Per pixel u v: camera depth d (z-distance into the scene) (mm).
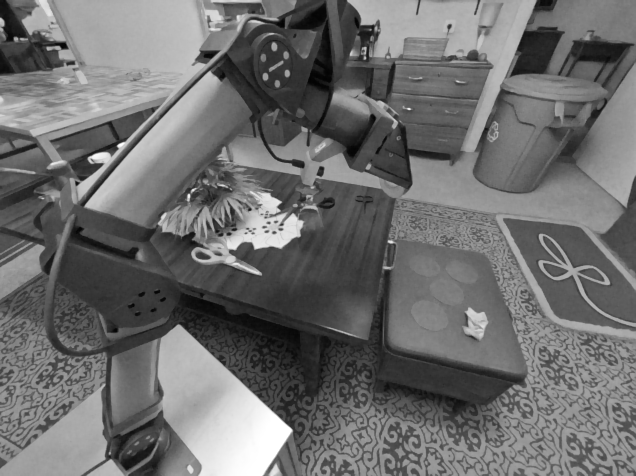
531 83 1700
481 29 2101
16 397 971
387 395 978
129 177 209
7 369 1046
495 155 2001
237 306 623
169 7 1864
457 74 1979
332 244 735
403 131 318
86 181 221
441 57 2014
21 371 1041
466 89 2017
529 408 947
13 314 1235
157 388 355
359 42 2411
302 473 813
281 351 1103
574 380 1018
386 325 753
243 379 1019
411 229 1717
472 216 1826
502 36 2087
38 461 436
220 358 1081
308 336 671
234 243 737
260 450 447
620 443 871
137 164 210
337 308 578
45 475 423
